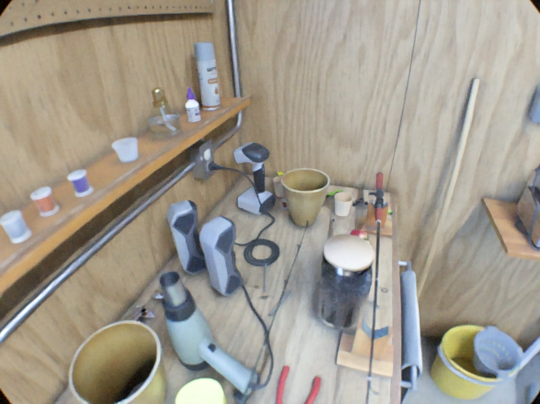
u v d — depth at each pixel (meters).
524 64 0.714
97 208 0.408
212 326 0.634
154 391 0.408
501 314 1.226
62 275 0.472
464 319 1.317
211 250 0.595
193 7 0.696
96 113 0.517
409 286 0.763
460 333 1.263
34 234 0.343
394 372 0.527
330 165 1.110
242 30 0.937
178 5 0.640
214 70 0.738
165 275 0.453
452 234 1.096
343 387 0.511
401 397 0.682
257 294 0.705
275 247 0.836
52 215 0.379
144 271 0.723
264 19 0.896
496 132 0.846
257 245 0.855
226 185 1.113
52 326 0.478
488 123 0.842
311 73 0.946
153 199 0.685
